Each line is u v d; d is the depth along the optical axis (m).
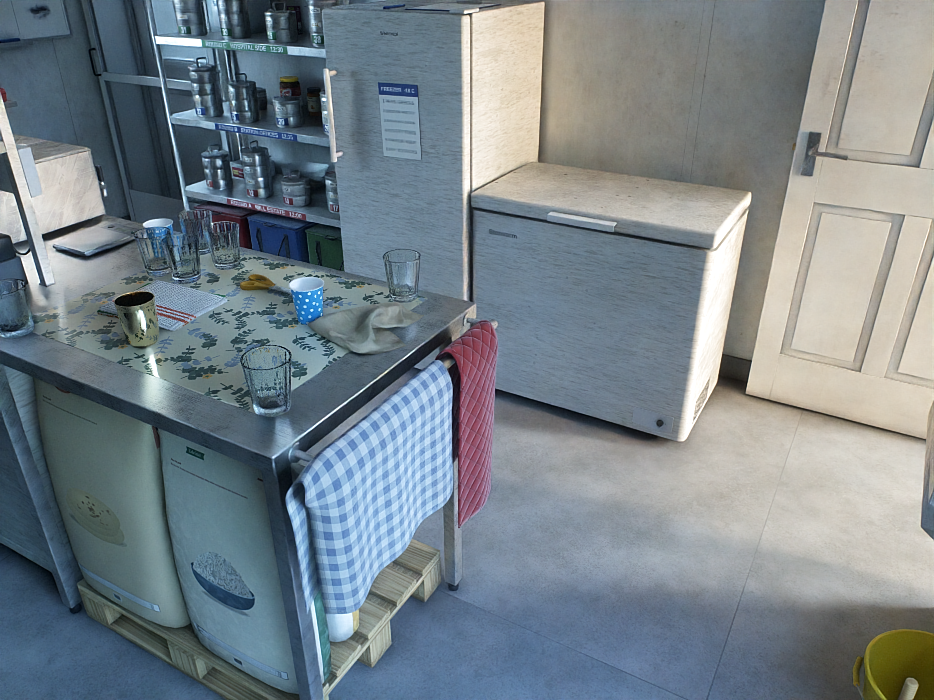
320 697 1.646
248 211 3.800
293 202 3.537
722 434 2.882
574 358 2.844
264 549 1.549
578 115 3.110
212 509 1.594
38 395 1.816
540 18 2.954
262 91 3.721
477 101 2.681
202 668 1.913
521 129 3.039
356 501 1.322
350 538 1.324
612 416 2.869
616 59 2.939
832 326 2.833
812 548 2.343
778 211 2.875
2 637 2.058
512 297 2.869
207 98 3.571
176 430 1.373
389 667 1.968
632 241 2.529
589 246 2.617
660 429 2.783
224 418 1.362
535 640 2.041
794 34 2.604
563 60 3.045
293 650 1.563
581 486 2.613
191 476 1.611
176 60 4.062
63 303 1.793
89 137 4.538
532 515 2.483
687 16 2.748
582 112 3.096
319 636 1.688
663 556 2.316
